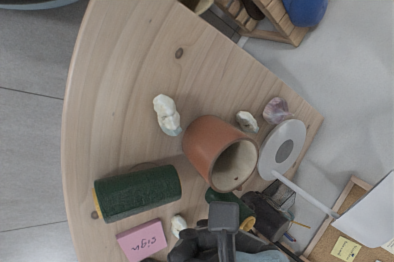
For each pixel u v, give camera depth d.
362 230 0.315
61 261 0.300
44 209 0.238
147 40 0.097
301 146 0.531
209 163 0.166
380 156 0.571
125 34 0.077
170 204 0.220
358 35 0.589
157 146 0.166
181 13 0.109
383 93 0.565
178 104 0.169
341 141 0.614
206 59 0.169
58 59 0.181
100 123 0.092
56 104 0.217
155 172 0.155
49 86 0.185
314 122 0.560
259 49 0.744
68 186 0.076
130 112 0.117
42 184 0.226
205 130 0.184
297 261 0.569
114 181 0.109
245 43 0.779
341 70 0.613
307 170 0.654
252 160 0.242
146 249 0.186
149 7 0.081
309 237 0.652
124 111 0.111
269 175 0.452
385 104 0.564
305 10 0.467
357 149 0.596
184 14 0.112
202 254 0.141
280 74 0.698
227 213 0.084
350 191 0.592
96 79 0.074
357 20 0.588
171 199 0.171
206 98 0.202
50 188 0.252
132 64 0.097
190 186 0.248
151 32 0.096
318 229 0.640
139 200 0.129
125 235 0.147
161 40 0.109
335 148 0.621
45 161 0.225
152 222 0.190
